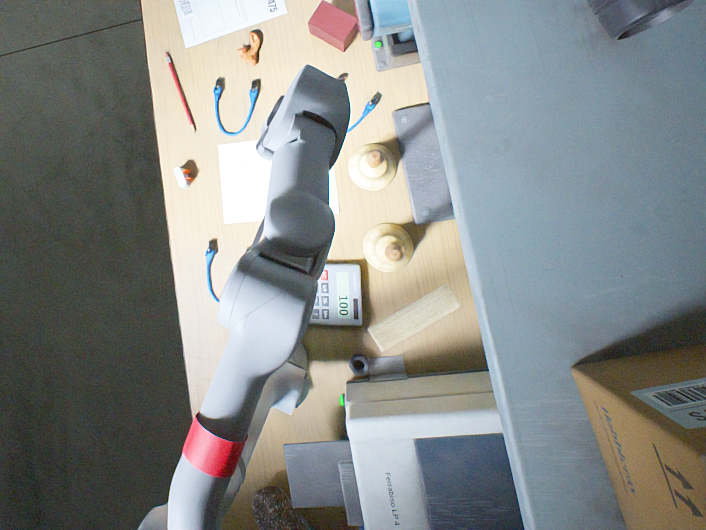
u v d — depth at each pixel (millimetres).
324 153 510
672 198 282
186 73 908
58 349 1877
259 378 355
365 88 829
